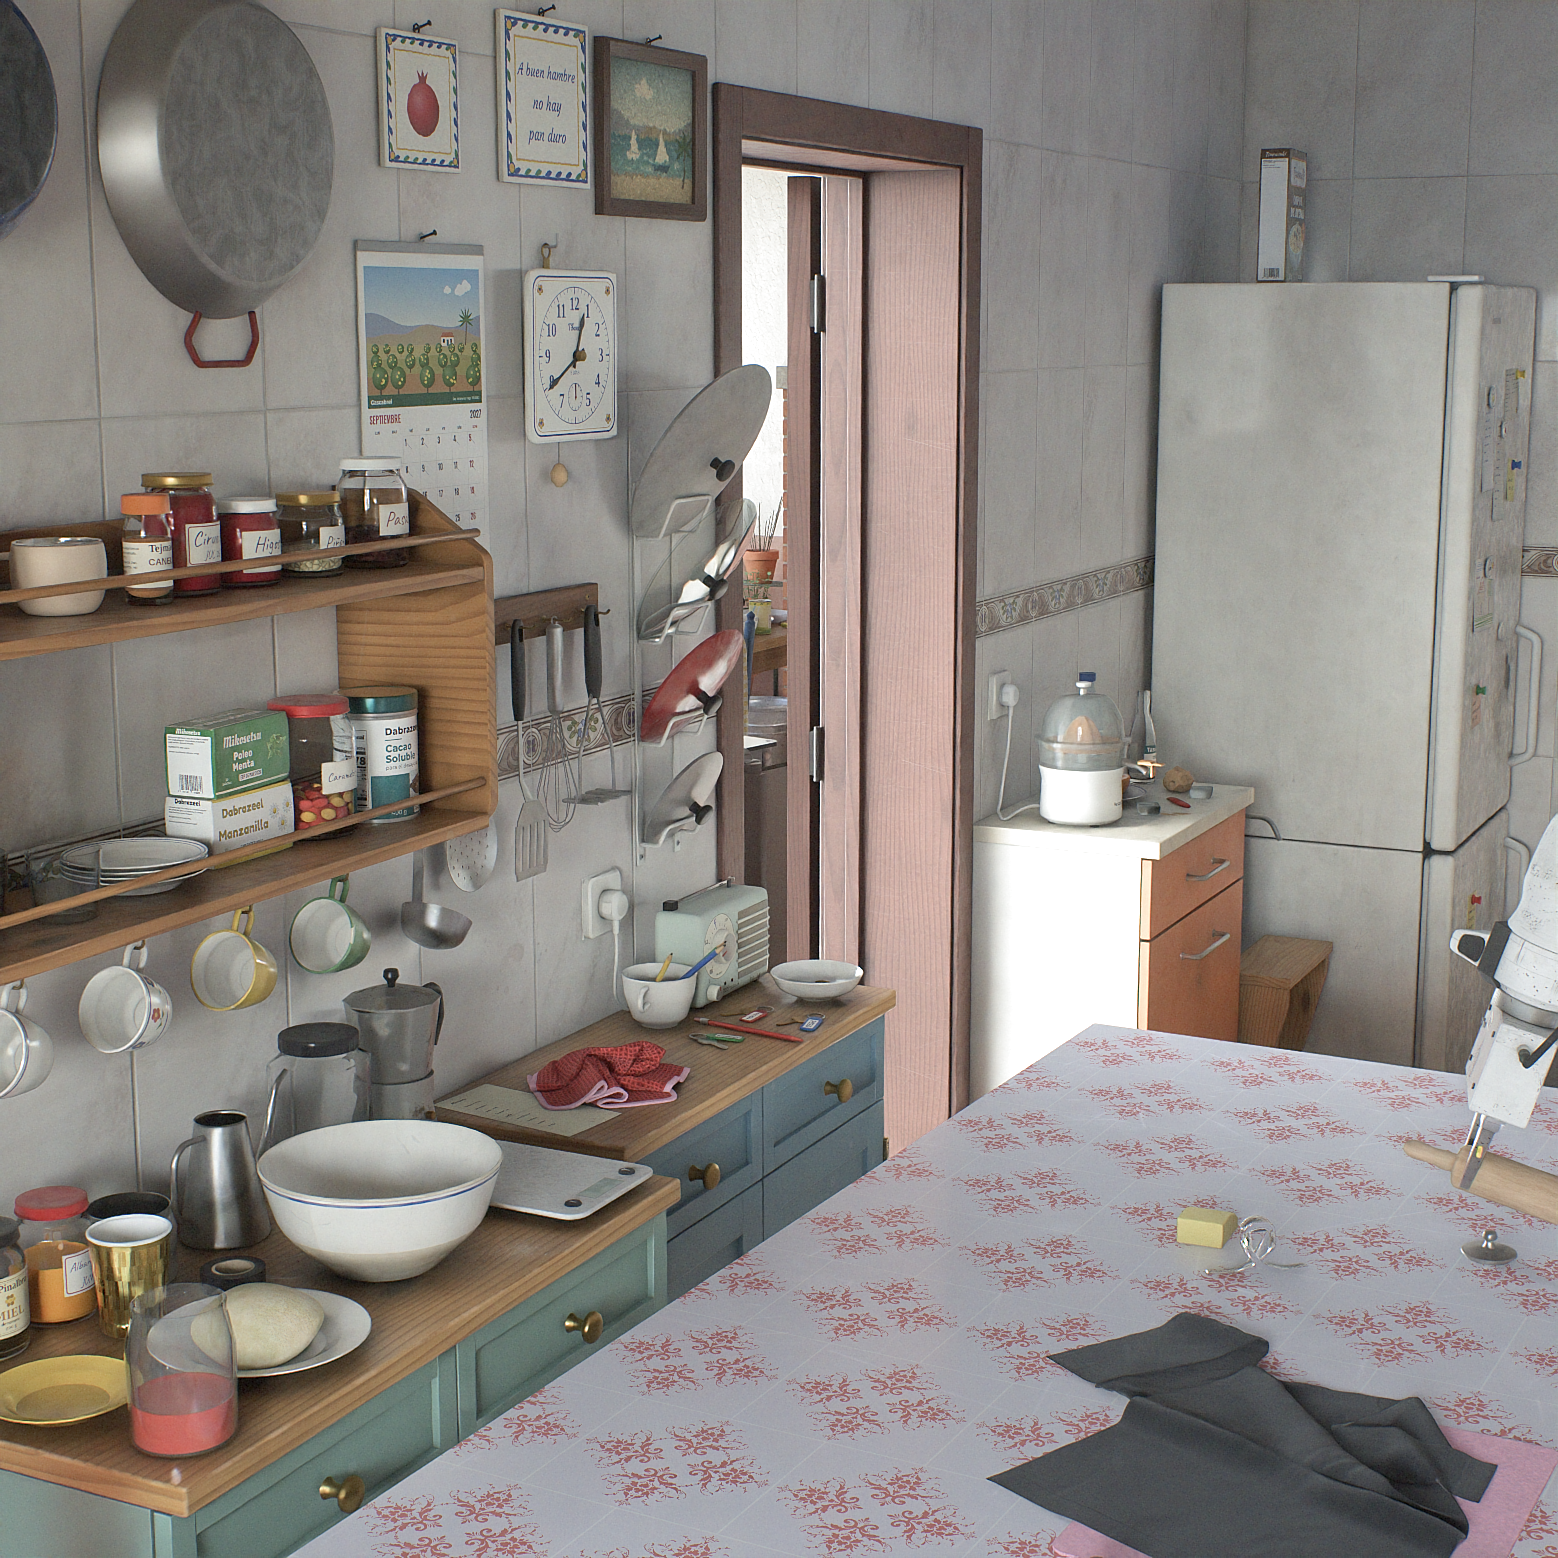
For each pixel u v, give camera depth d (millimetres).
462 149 2906
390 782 2651
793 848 4578
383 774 2647
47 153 2191
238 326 2573
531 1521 2035
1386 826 5133
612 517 3282
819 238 4405
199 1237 2495
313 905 2639
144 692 2490
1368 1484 2046
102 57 2363
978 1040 4557
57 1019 2416
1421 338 4940
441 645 2702
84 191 2356
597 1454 2155
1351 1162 2899
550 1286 2510
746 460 10838
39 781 2367
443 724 2718
